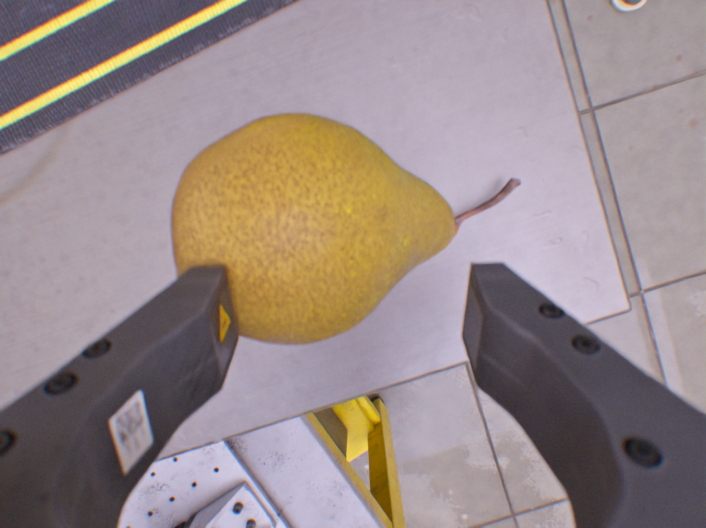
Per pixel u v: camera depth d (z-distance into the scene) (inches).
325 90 7.63
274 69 7.59
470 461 39.65
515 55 7.59
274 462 20.04
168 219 7.81
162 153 7.71
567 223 7.86
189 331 4.03
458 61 7.60
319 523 20.32
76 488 2.90
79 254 7.86
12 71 7.44
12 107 7.49
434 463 39.66
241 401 8.12
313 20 7.52
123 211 7.79
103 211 7.79
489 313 4.12
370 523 20.34
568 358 3.53
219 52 7.56
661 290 38.37
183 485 19.70
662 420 3.01
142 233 7.83
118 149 7.70
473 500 40.00
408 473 39.73
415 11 7.52
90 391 3.31
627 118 36.99
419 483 39.82
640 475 2.68
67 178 7.74
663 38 36.42
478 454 39.60
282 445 19.97
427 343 8.04
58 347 8.01
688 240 37.96
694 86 36.78
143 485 19.69
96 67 7.44
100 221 7.81
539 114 7.68
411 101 7.65
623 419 3.03
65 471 2.79
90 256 7.86
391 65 7.59
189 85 7.60
